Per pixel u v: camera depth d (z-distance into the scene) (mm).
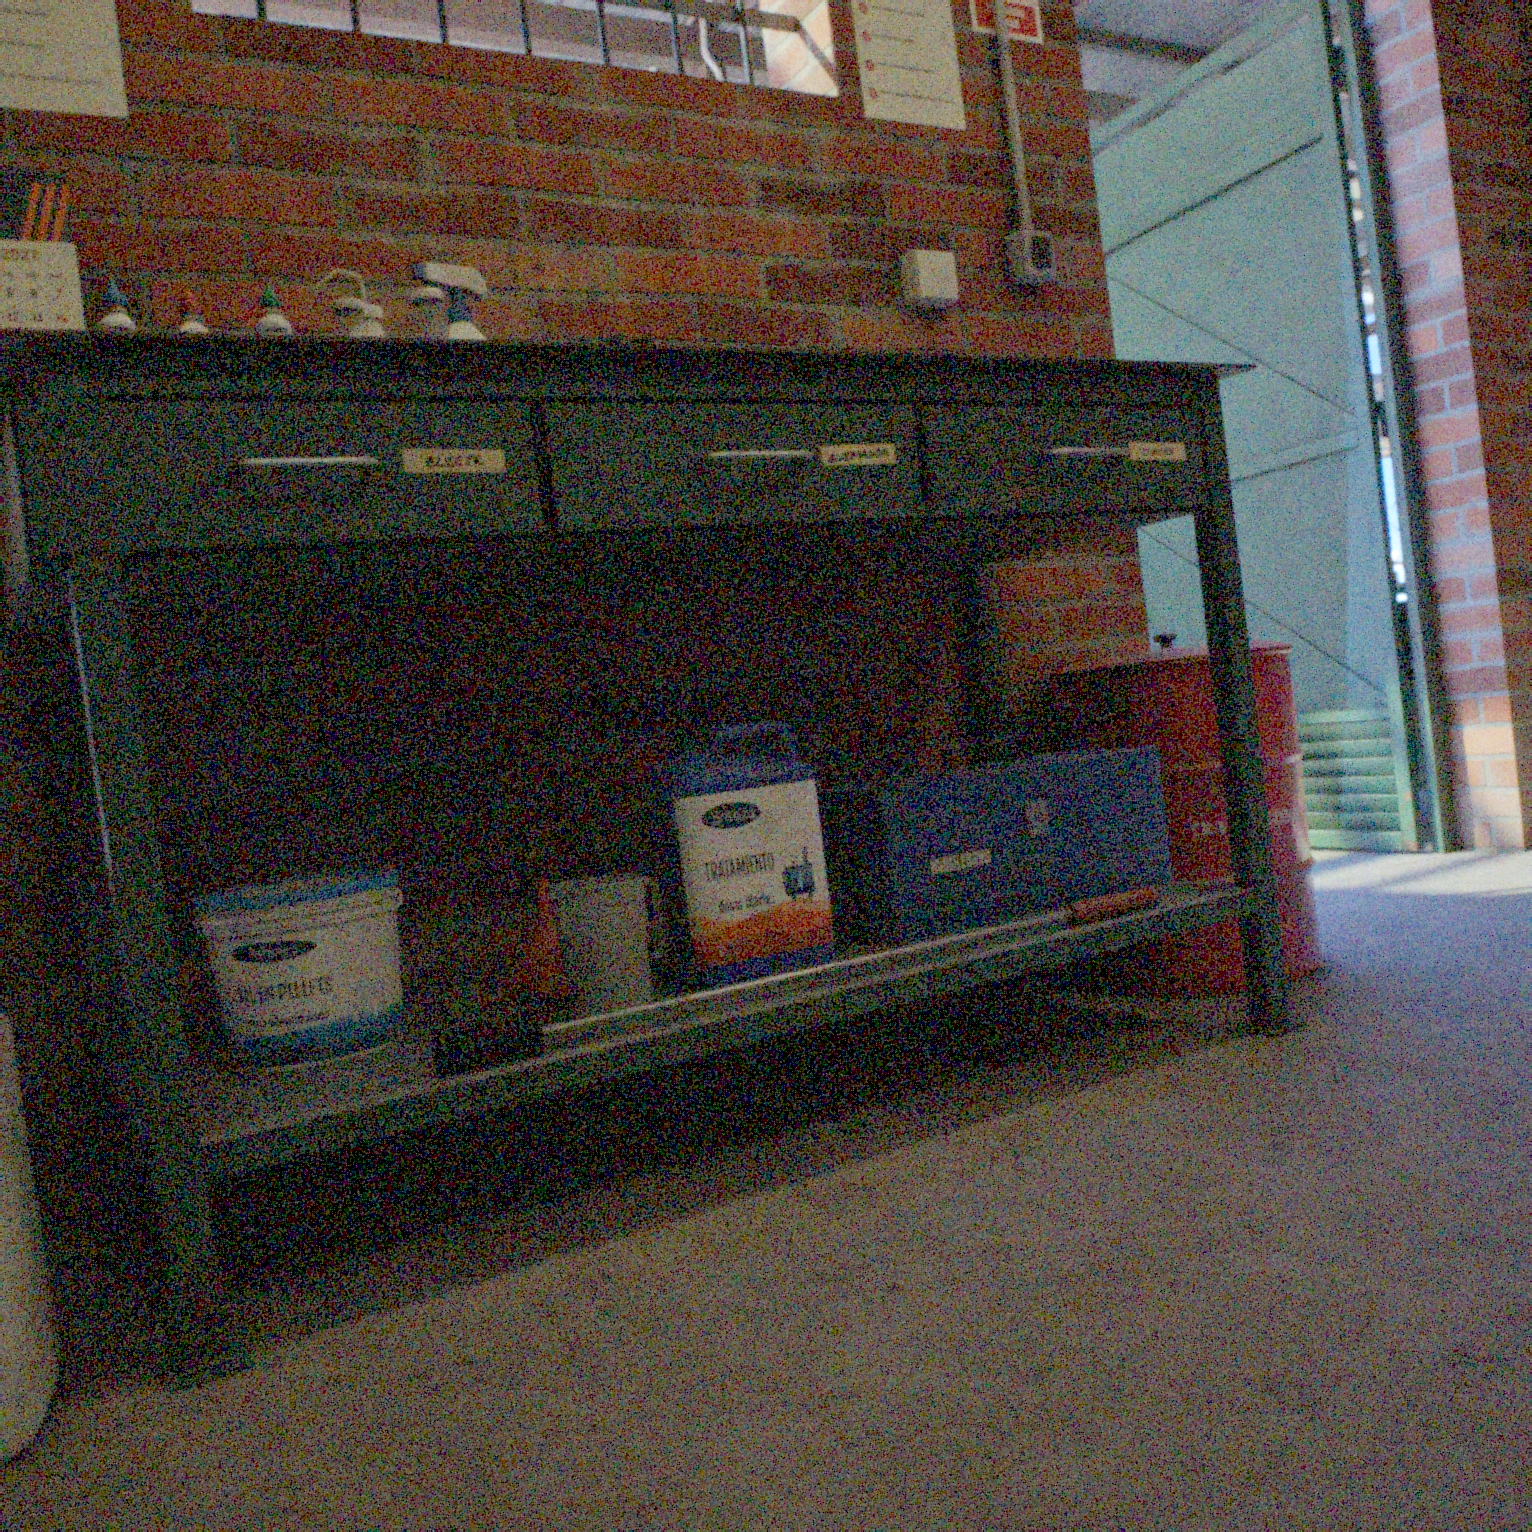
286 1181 1782
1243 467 3649
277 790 1807
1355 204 7842
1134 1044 1942
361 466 1270
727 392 1512
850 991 1569
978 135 2426
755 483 1521
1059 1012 2188
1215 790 2153
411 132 1922
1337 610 3470
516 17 4481
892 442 1614
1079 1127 1611
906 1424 993
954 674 2362
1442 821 3278
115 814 1195
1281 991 1916
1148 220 3863
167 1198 1206
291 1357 1235
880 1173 1539
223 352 1254
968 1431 973
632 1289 1299
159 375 1225
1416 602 3257
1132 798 2021
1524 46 3266
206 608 1605
